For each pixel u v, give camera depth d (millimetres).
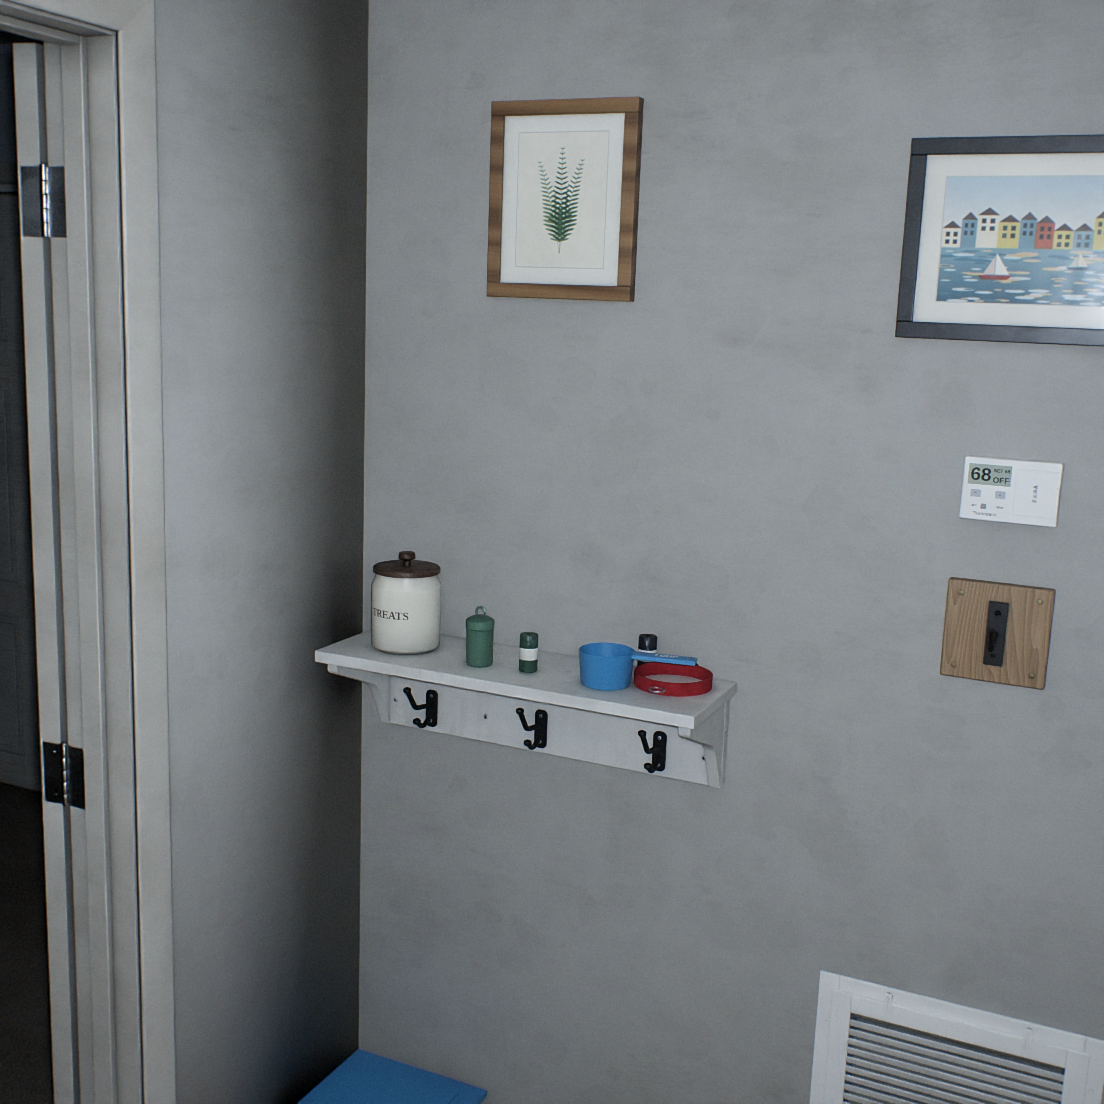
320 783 2199
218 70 1774
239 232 1851
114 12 1581
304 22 1930
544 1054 2239
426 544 2182
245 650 1972
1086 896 1810
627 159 1907
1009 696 1812
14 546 4316
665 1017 2126
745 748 1993
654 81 1893
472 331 2083
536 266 2001
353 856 2322
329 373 2089
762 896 2019
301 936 2200
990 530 1789
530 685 1919
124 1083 1877
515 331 2050
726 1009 2076
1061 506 1745
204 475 1842
